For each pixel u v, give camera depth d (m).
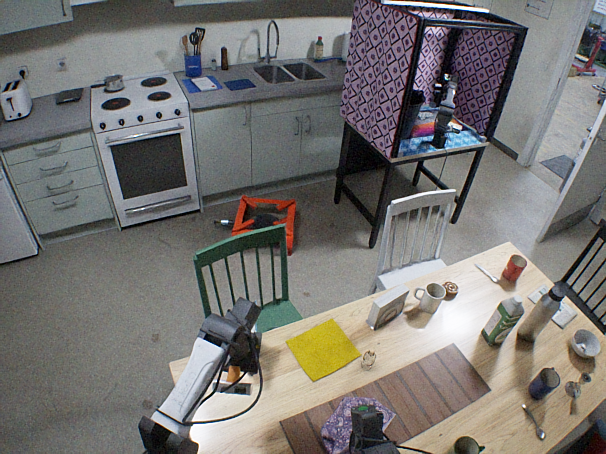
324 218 3.008
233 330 0.743
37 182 2.222
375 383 1.215
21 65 2.212
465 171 3.694
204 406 1.121
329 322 1.389
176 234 2.767
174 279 2.453
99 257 2.540
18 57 2.171
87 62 2.423
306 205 3.115
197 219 2.905
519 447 1.045
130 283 2.396
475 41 2.458
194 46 2.532
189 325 2.202
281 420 1.105
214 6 2.571
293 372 1.234
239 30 2.764
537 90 3.476
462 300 1.501
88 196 2.453
